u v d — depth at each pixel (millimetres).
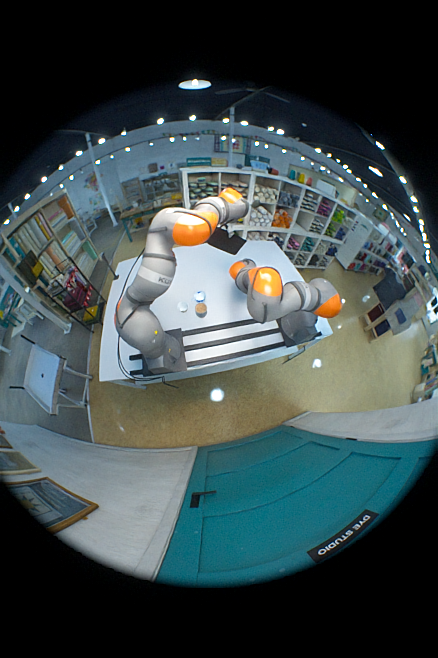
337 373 1597
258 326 1003
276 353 1527
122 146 1721
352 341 1801
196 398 1551
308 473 383
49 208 805
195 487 525
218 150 2980
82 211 3766
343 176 2651
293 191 1121
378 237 1358
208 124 1576
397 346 1681
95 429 1297
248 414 1463
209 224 386
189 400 1540
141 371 848
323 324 1011
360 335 1846
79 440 1153
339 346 1773
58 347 1780
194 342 957
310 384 1567
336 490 176
